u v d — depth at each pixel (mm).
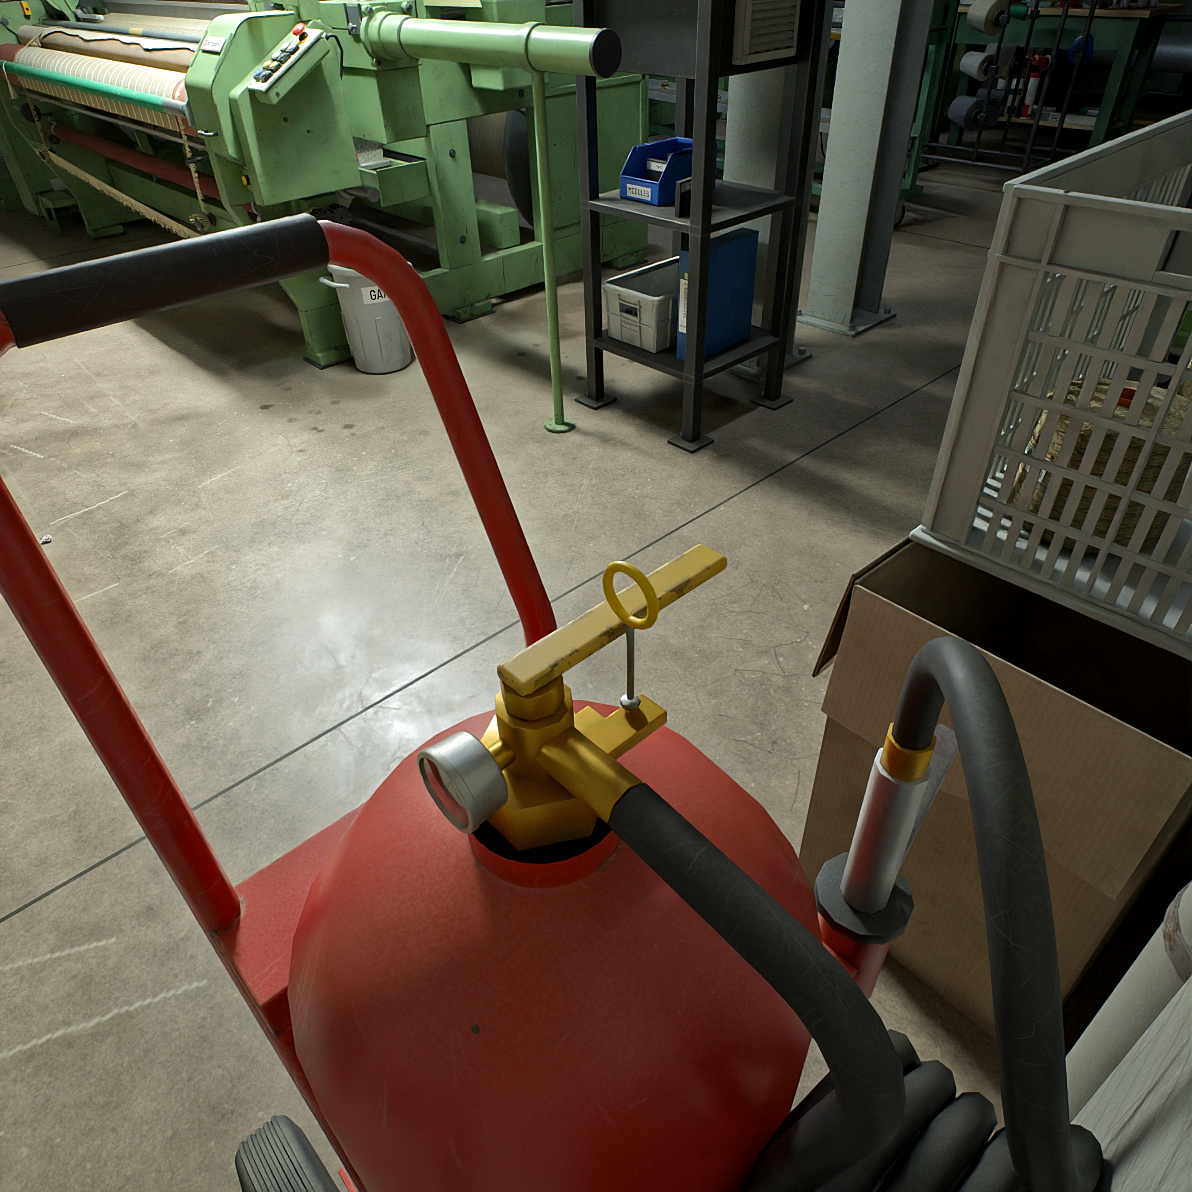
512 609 1933
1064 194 758
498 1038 361
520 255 3475
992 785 315
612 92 3427
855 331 3139
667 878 326
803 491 2293
